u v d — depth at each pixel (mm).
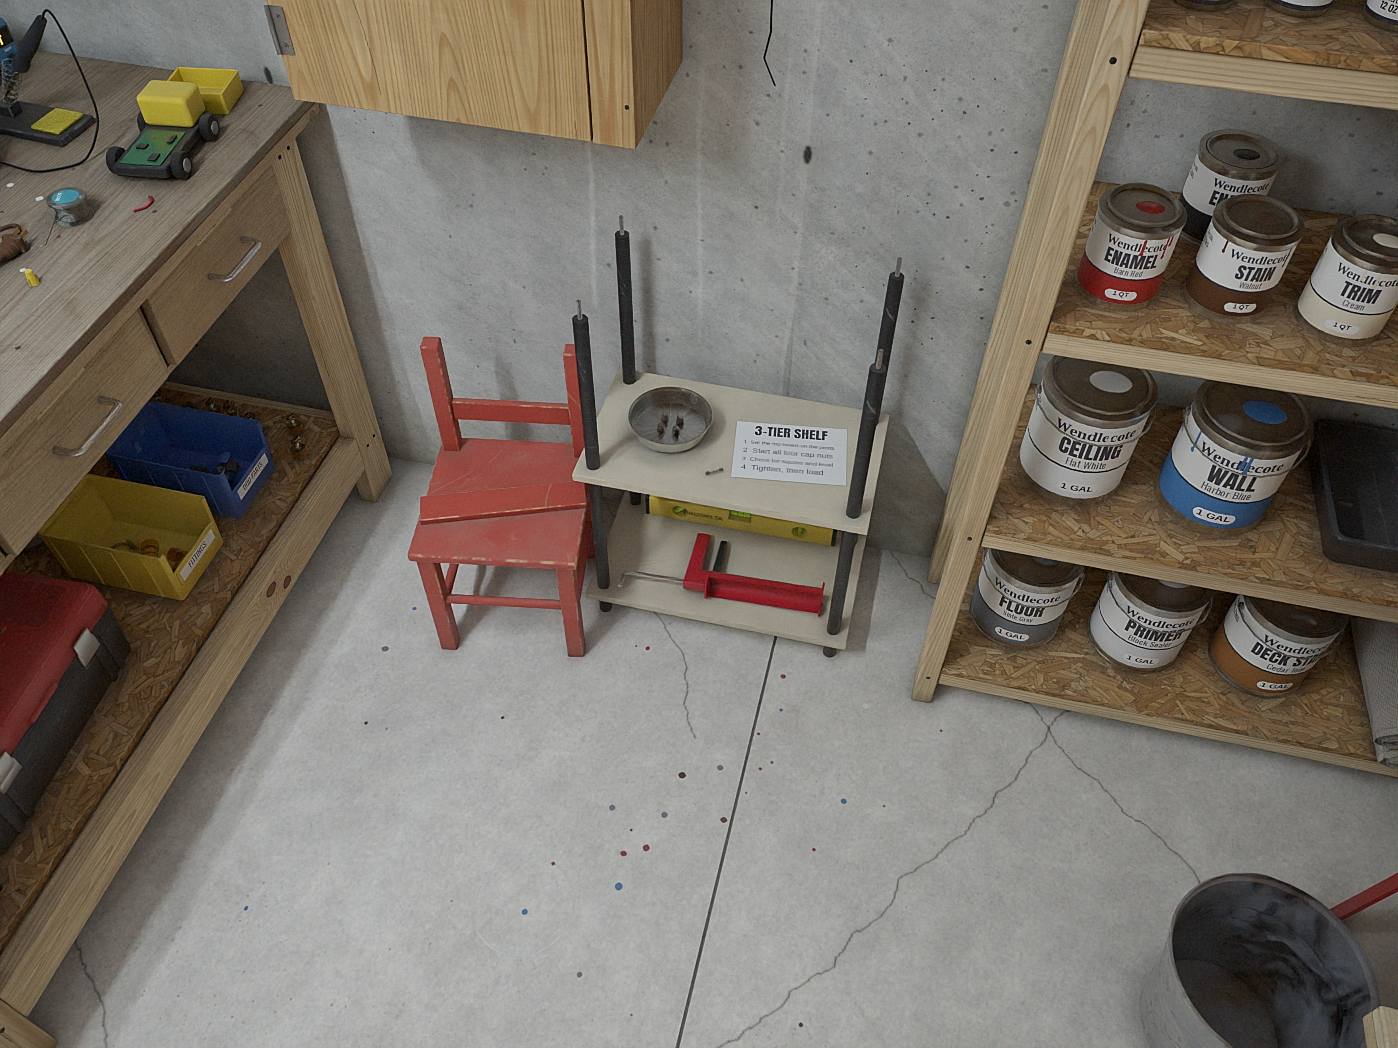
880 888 1882
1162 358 1434
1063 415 1654
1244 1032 1736
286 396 2459
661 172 1817
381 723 2077
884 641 2217
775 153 1744
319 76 1531
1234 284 1395
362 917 1836
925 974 1790
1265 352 1397
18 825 1677
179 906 1844
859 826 1956
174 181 1646
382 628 2219
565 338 2137
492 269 2052
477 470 2089
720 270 1934
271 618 2087
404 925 1829
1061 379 1673
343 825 1942
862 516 1879
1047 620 2003
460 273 2077
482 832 1937
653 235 1913
